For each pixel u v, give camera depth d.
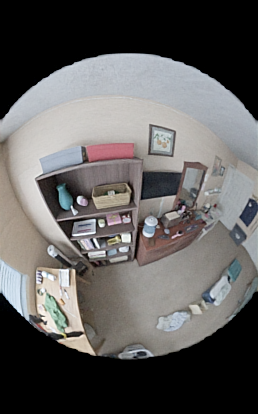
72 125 0.480
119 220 0.950
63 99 0.239
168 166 0.966
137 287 1.201
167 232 1.153
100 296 1.023
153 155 0.850
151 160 0.880
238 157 1.044
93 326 0.466
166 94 0.309
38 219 0.877
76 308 0.425
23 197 0.633
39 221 0.899
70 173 0.715
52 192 0.624
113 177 0.867
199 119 0.556
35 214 0.822
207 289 0.840
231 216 1.850
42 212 0.849
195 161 1.000
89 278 1.283
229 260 1.135
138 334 0.387
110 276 1.368
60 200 0.649
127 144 0.506
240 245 1.296
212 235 1.942
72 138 0.555
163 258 1.653
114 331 0.441
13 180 0.455
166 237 1.110
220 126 0.417
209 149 0.908
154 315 0.713
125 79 0.176
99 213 0.724
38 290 0.390
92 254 1.203
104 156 0.528
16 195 0.564
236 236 1.443
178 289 1.059
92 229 0.958
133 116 0.565
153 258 1.355
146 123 0.627
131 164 0.756
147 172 0.868
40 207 0.804
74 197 0.867
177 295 0.963
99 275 1.363
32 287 0.369
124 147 0.515
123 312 0.799
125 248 1.331
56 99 0.192
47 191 0.545
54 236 1.134
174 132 0.701
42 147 0.477
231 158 1.125
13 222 0.487
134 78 0.164
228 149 0.948
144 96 0.407
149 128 0.653
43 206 0.814
